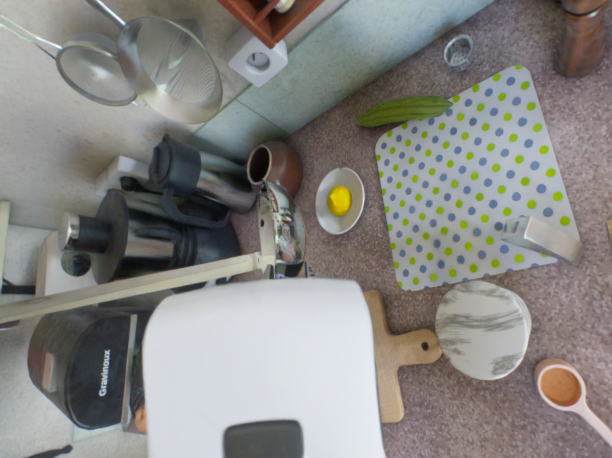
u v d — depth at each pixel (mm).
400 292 572
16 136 670
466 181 521
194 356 80
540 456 427
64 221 631
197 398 81
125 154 781
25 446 965
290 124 753
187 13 478
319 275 689
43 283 799
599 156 422
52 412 1032
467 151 525
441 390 512
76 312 499
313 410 82
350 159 671
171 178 659
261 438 80
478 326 310
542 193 455
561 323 428
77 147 731
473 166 516
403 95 610
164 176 657
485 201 500
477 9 535
